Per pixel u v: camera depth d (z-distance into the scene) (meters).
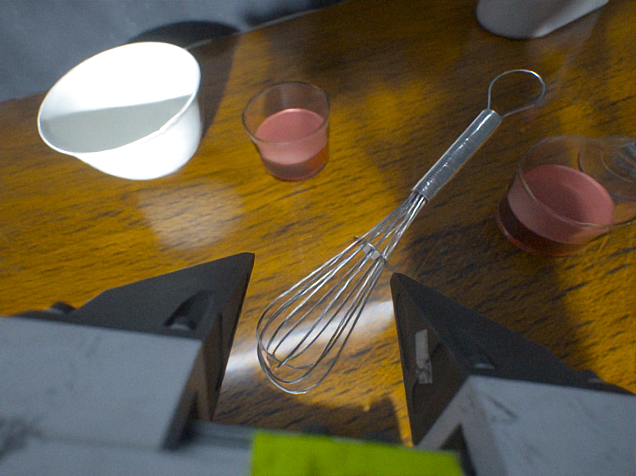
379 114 0.366
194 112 0.298
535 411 0.064
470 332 0.091
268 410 0.235
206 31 0.468
